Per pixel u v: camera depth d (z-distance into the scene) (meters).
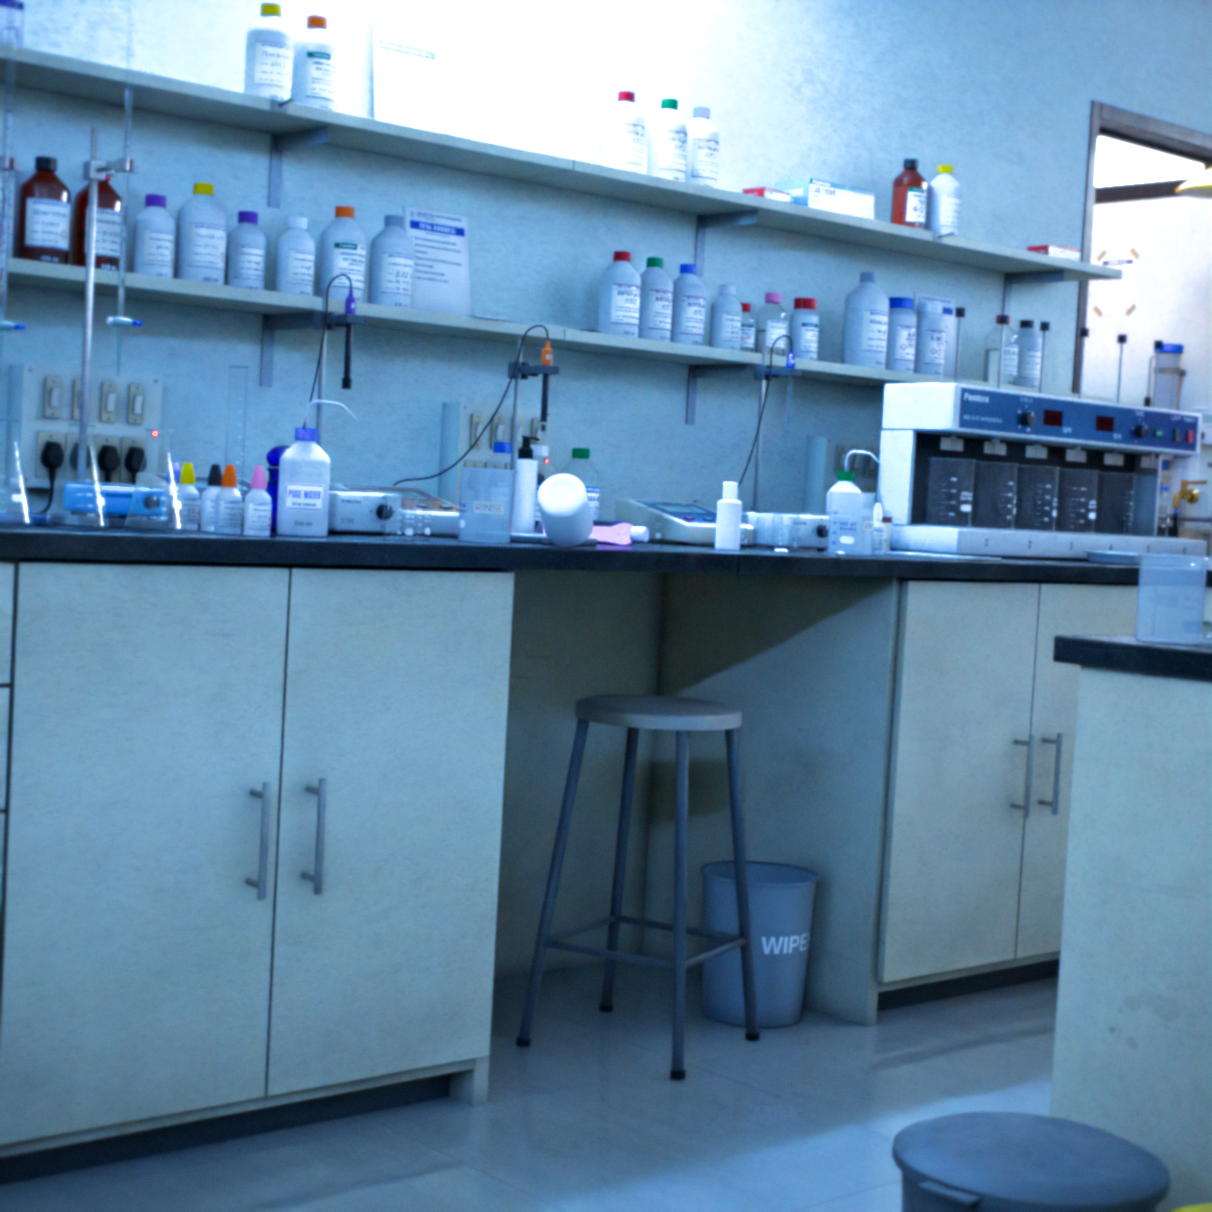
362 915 2.976
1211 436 6.842
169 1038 2.775
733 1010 3.747
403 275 3.600
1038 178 5.014
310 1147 2.936
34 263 3.062
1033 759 4.052
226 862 2.814
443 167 3.801
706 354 4.021
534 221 3.957
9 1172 2.718
